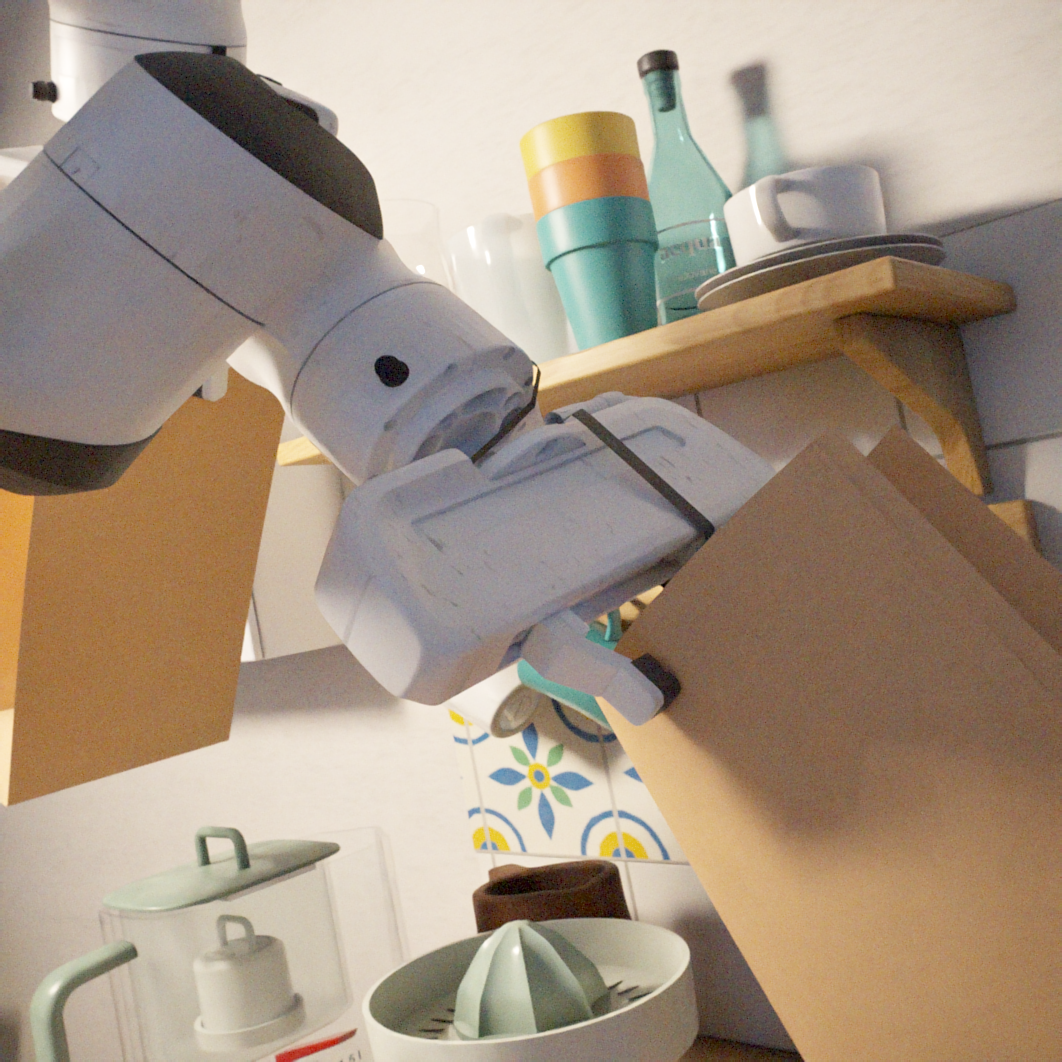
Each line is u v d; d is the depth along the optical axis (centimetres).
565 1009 58.2
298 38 113.4
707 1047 89.3
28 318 37.5
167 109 36.9
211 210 37.6
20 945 170.4
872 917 33.2
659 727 40.0
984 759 31.2
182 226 37.5
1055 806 29.7
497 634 36.8
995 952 30.4
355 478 45.3
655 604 40.1
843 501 35.5
